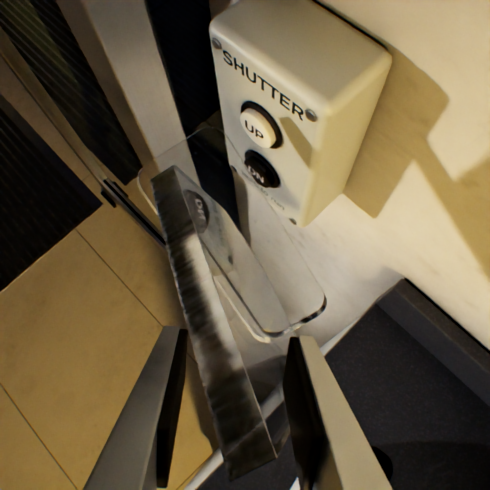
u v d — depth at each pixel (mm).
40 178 1513
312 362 88
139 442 63
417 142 218
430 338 351
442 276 296
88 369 1277
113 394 1249
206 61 1674
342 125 195
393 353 377
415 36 172
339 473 61
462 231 242
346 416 73
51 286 1374
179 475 1165
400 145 231
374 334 384
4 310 1352
